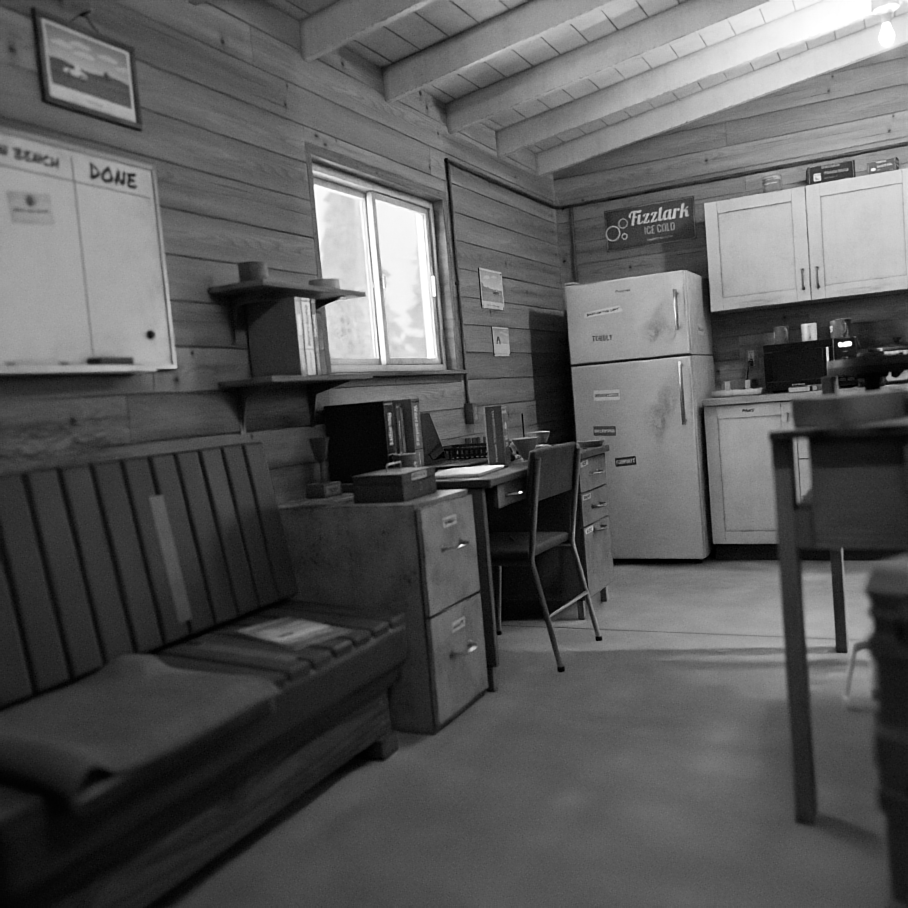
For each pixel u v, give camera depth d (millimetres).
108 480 2345
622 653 3502
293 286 2945
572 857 2016
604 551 4258
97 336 2485
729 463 4990
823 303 5246
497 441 3563
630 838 2078
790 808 2159
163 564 2444
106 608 2252
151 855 1867
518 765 2534
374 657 2567
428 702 2812
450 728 2862
